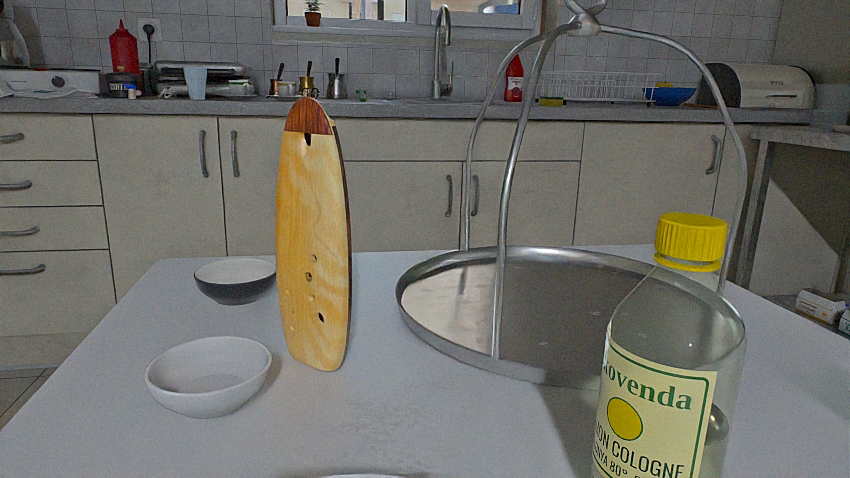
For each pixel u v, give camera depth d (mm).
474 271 671
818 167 2130
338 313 415
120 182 1697
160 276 639
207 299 576
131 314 535
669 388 245
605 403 275
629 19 2419
